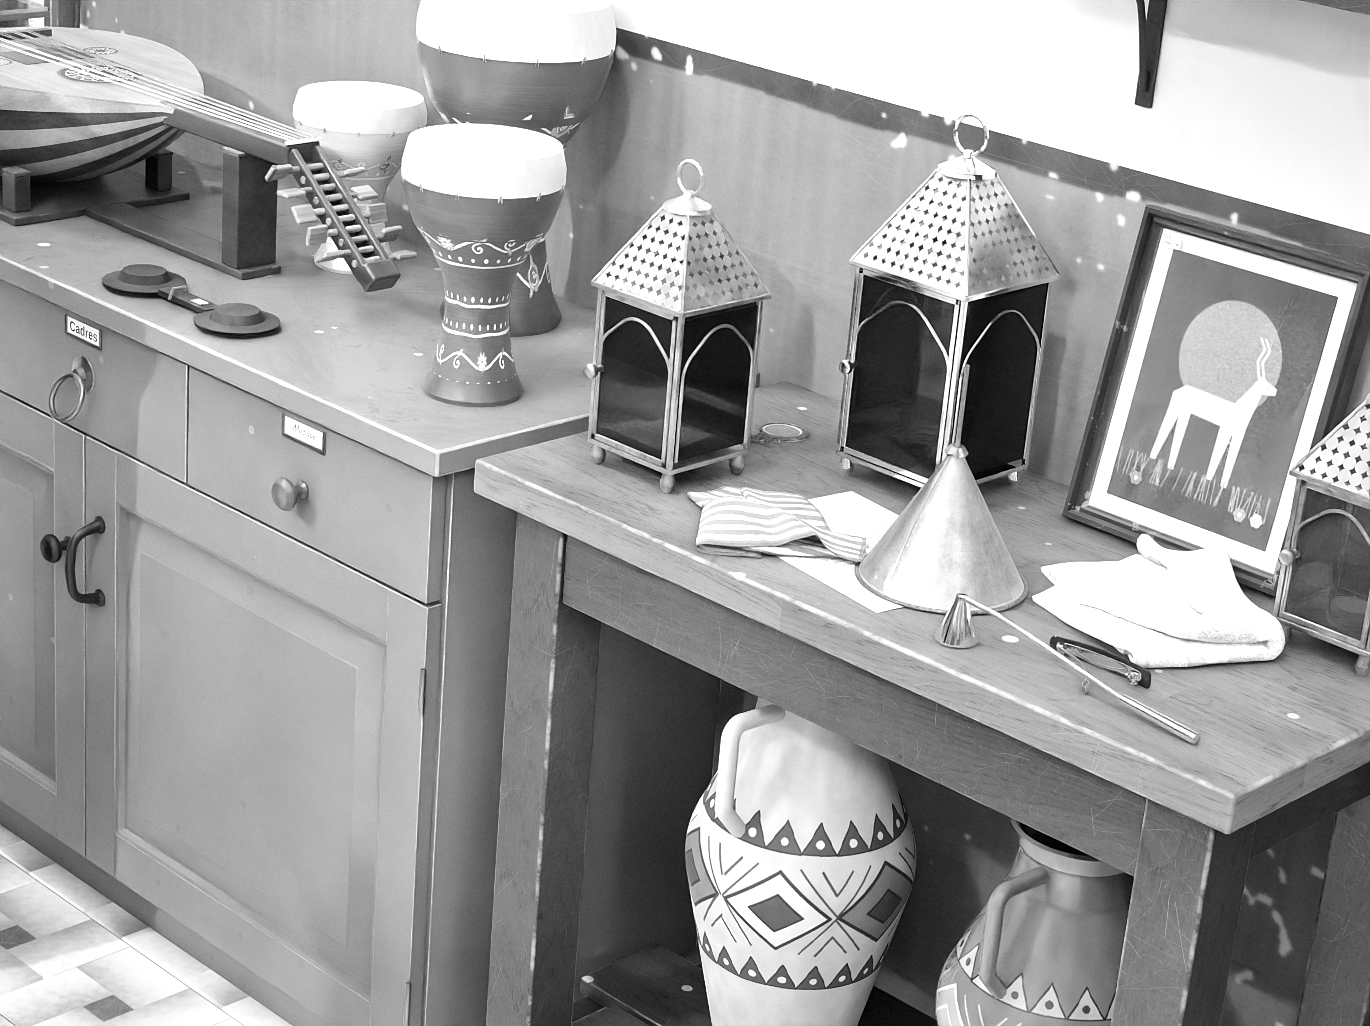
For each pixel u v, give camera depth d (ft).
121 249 10.165
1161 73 7.994
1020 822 7.890
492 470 8.295
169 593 9.727
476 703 8.952
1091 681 7.135
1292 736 6.912
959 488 7.536
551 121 9.216
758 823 8.403
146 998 10.151
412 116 9.902
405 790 8.959
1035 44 8.295
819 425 8.906
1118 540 8.131
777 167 9.157
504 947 8.919
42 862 11.045
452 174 8.429
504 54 9.031
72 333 9.808
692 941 10.255
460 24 9.051
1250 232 7.873
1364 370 7.718
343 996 9.474
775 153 9.150
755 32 9.101
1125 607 7.427
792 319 9.256
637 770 9.686
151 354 9.480
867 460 8.359
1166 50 7.965
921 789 9.290
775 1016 8.631
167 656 9.824
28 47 10.652
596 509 8.023
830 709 7.646
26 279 9.858
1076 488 8.214
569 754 8.634
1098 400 8.154
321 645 9.137
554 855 8.738
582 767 8.702
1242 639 7.285
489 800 9.152
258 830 9.640
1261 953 8.410
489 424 8.654
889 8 8.671
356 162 9.885
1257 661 7.350
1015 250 8.127
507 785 8.727
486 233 8.514
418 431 8.538
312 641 9.169
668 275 8.020
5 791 10.879
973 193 8.042
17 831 11.213
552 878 8.768
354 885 9.301
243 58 11.133
